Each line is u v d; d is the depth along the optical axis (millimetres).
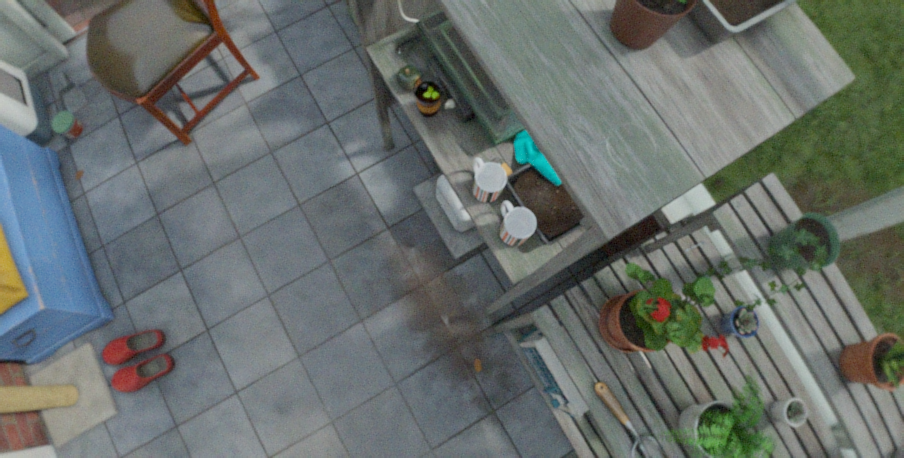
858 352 831
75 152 2196
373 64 1542
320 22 2367
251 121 2232
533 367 1766
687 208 1465
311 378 1951
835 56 715
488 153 1355
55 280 1738
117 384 1862
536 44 710
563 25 718
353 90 2273
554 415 1730
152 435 1886
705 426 986
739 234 948
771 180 978
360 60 2314
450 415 1918
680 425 1157
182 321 2003
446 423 1910
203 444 1882
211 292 2035
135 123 2232
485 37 712
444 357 1972
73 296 1804
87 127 2229
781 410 1129
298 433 1897
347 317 2012
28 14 2036
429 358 1972
